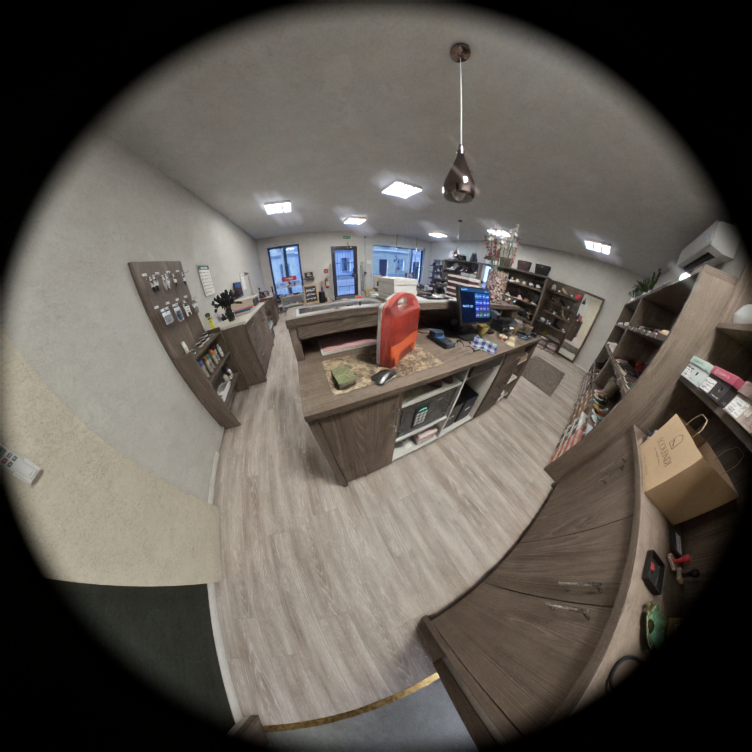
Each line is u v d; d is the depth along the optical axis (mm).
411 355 809
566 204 711
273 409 1638
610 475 329
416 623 345
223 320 1646
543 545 391
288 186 1258
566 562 204
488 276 1157
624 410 417
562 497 601
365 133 553
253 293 3276
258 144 428
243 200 1228
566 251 1974
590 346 2236
